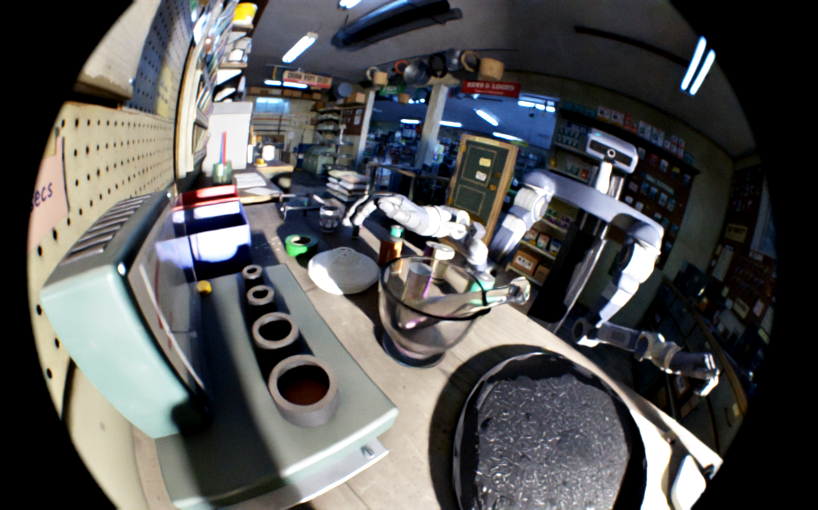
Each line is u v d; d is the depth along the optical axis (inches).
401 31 62.70
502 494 4.33
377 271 14.08
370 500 4.09
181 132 14.83
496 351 10.75
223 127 35.96
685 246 46.35
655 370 35.86
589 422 6.61
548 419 7.06
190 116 14.81
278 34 71.04
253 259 13.43
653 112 42.34
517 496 4.17
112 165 3.33
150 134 6.92
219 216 13.74
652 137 44.58
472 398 7.93
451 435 6.52
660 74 21.51
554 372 9.59
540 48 55.86
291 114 236.26
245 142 41.95
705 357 4.55
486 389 8.48
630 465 3.75
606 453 4.87
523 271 103.67
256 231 17.04
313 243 15.57
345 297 12.38
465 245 22.00
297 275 13.12
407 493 4.46
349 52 107.14
